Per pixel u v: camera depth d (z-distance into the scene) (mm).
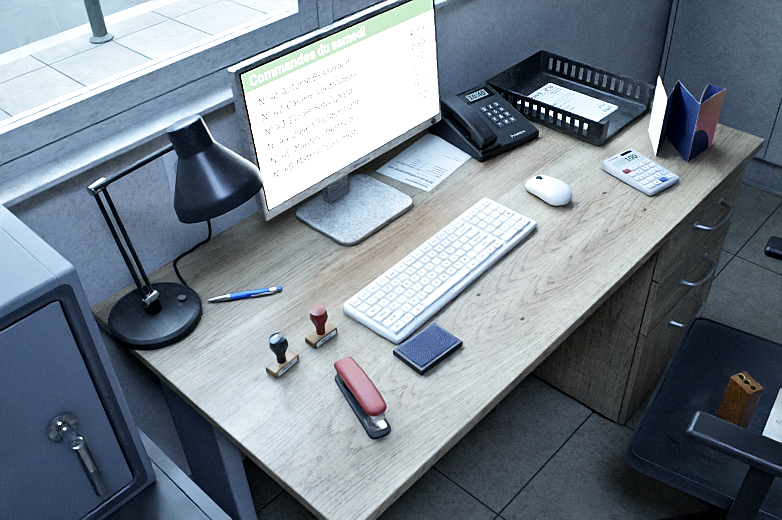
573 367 2052
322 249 1536
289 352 1297
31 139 1257
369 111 1497
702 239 1829
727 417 1417
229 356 1315
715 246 1952
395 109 1551
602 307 1867
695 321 1731
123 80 1347
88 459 955
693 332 1694
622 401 1989
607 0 2461
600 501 1889
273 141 1346
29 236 929
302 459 1142
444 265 1448
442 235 1515
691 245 1777
